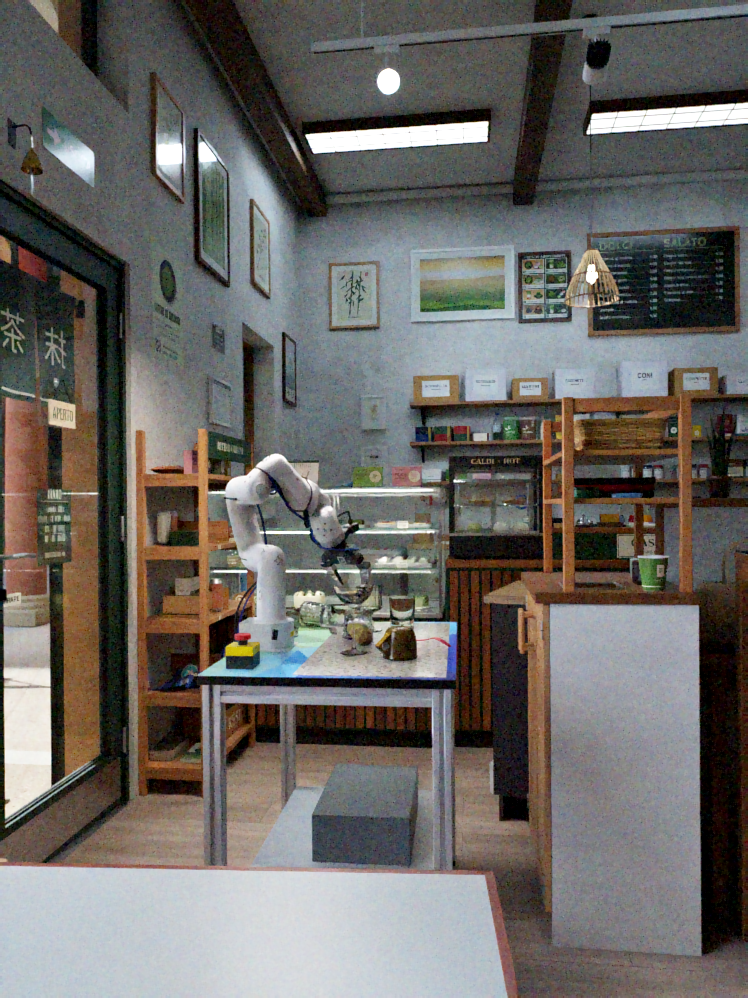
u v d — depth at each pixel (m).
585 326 5.900
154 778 3.162
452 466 3.747
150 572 3.305
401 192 6.011
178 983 0.779
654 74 4.440
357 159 5.501
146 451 3.274
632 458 2.216
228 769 3.476
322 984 0.776
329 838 2.057
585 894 2.053
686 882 2.019
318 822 2.060
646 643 2.031
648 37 4.086
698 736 2.014
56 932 0.875
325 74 4.412
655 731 2.028
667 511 2.532
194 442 3.839
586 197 5.896
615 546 3.621
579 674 2.053
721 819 2.162
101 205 2.892
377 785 2.272
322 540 2.234
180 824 2.879
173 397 3.574
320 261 6.167
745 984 1.897
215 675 1.796
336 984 0.776
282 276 5.653
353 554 2.254
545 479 2.628
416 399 5.841
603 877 2.047
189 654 3.491
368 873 1.008
